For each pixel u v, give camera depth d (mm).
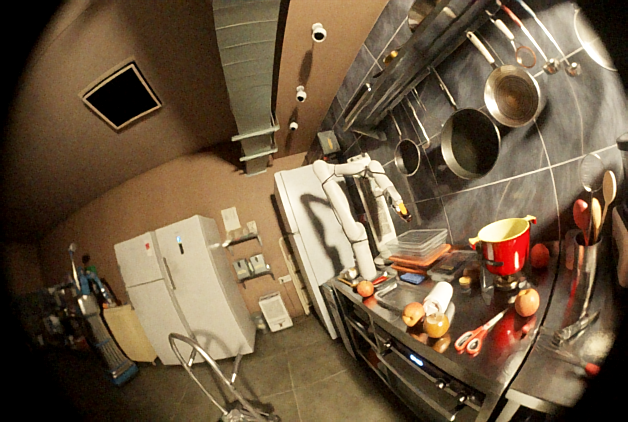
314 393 932
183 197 2270
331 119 1771
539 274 287
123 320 1176
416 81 693
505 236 432
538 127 289
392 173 1202
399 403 628
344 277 1174
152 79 920
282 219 2370
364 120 1078
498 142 423
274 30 604
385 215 1191
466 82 502
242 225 2441
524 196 417
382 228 1196
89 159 1054
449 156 658
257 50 694
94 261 1557
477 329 300
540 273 286
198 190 2345
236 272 2138
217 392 947
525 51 181
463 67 478
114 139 1168
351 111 982
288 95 1347
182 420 480
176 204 2226
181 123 1680
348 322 1190
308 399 874
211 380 1117
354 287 930
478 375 178
